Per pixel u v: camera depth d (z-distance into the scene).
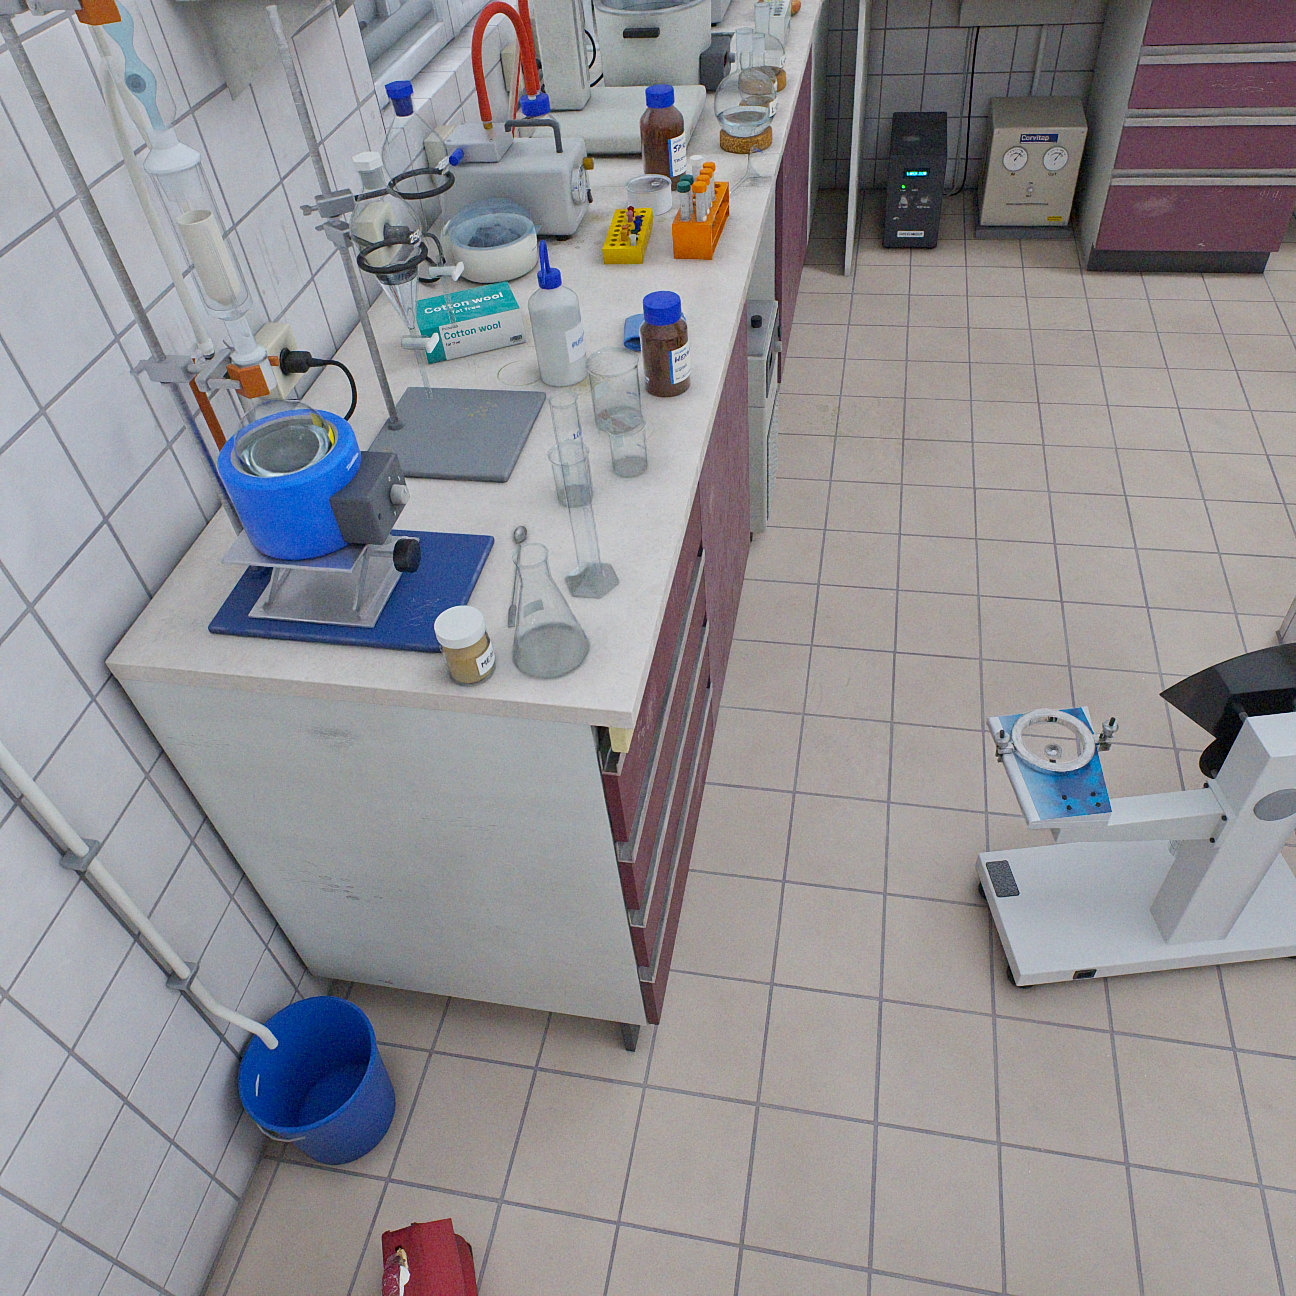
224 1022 1.559
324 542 1.155
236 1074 1.603
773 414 2.496
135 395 1.262
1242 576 2.444
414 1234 1.395
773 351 2.369
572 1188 1.622
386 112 1.958
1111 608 2.404
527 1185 1.630
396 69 2.003
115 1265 1.356
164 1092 1.429
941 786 2.095
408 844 1.405
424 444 1.472
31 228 1.090
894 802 2.078
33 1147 1.196
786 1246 1.543
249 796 1.392
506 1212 1.605
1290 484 2.661
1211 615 2.365
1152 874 1.834
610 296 1.761
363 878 1.499
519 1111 1.711
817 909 1.925
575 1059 1.764
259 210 1.482
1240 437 2.813
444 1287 1.407
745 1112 1.681
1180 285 3.397
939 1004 1.782
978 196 3.859
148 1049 1.387
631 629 1.197
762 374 2.268
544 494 1.389
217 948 1.526
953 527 2.645
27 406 1.102
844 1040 1.751
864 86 3.557
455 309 1.643
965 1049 1.725
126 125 1.212
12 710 1.115
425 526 1.360
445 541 1.316
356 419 1.553
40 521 1.132
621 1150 1.655
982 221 3.711
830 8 3.678
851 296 3.515
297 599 1.253
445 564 1.285
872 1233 1.547
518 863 1.386
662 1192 1.608
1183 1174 1.570
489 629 1.215
